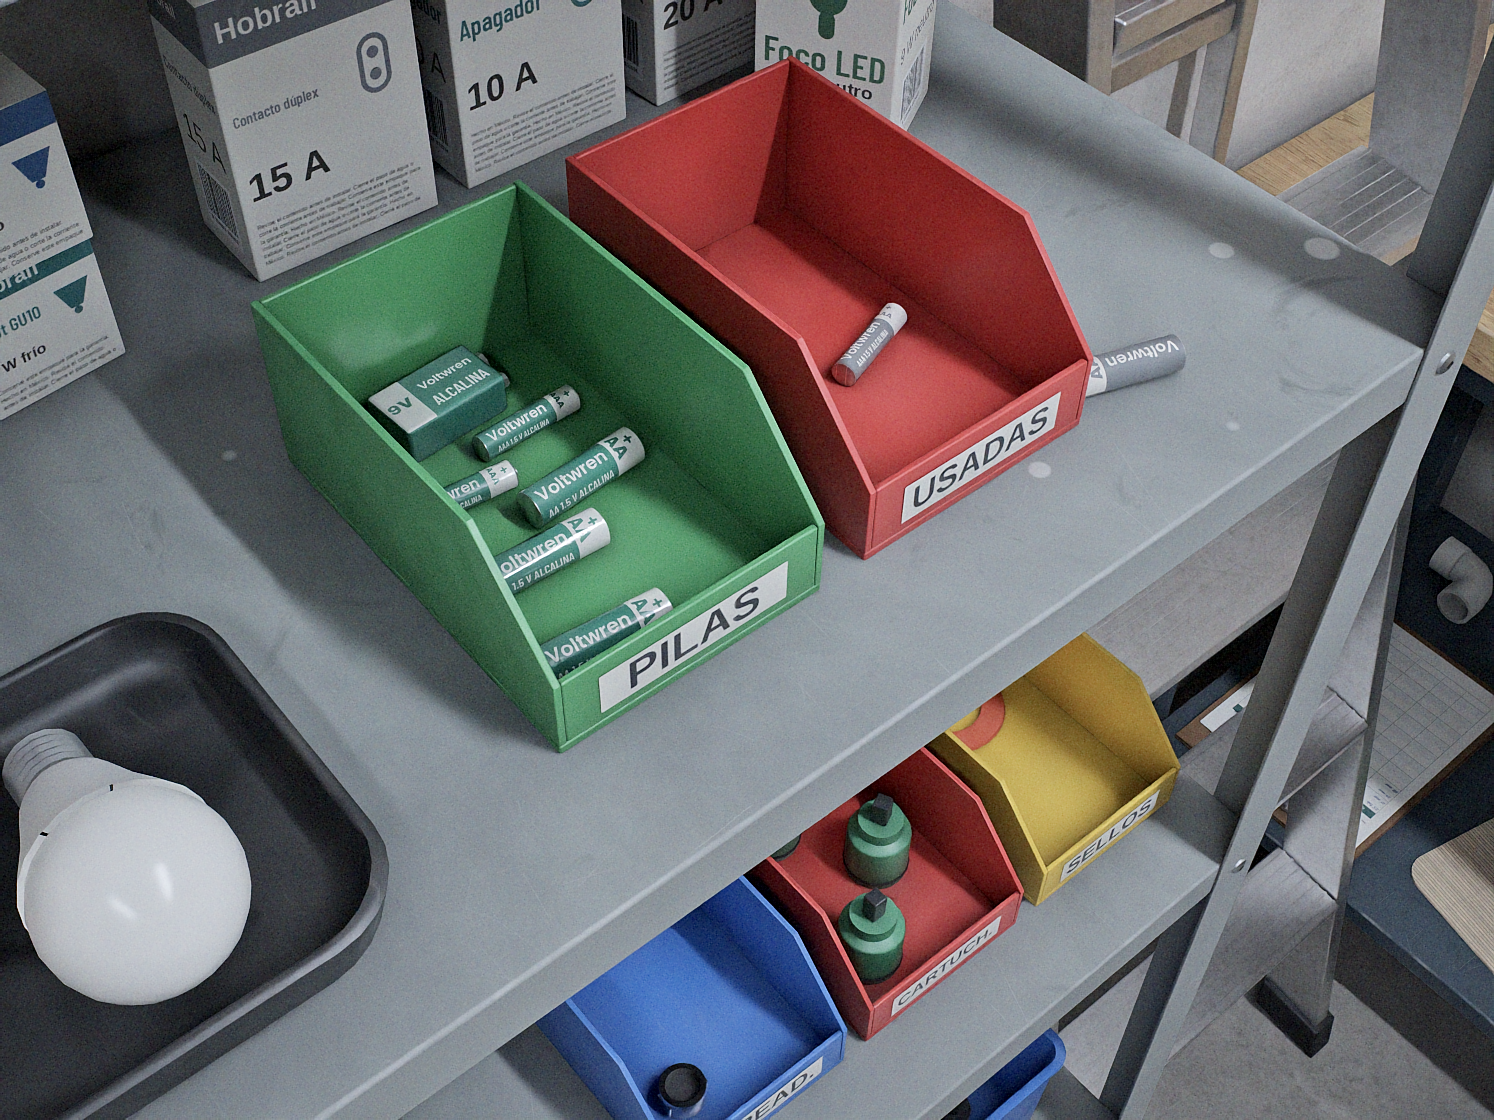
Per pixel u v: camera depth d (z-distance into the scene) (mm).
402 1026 495
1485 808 1909
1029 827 988
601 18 746
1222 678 2025
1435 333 686
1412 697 1985
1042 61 828
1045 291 636
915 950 935
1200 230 743
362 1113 490
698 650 575
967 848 947
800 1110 878
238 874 478
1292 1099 1856
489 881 527
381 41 678
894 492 599
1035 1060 1249
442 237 625
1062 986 926
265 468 642
